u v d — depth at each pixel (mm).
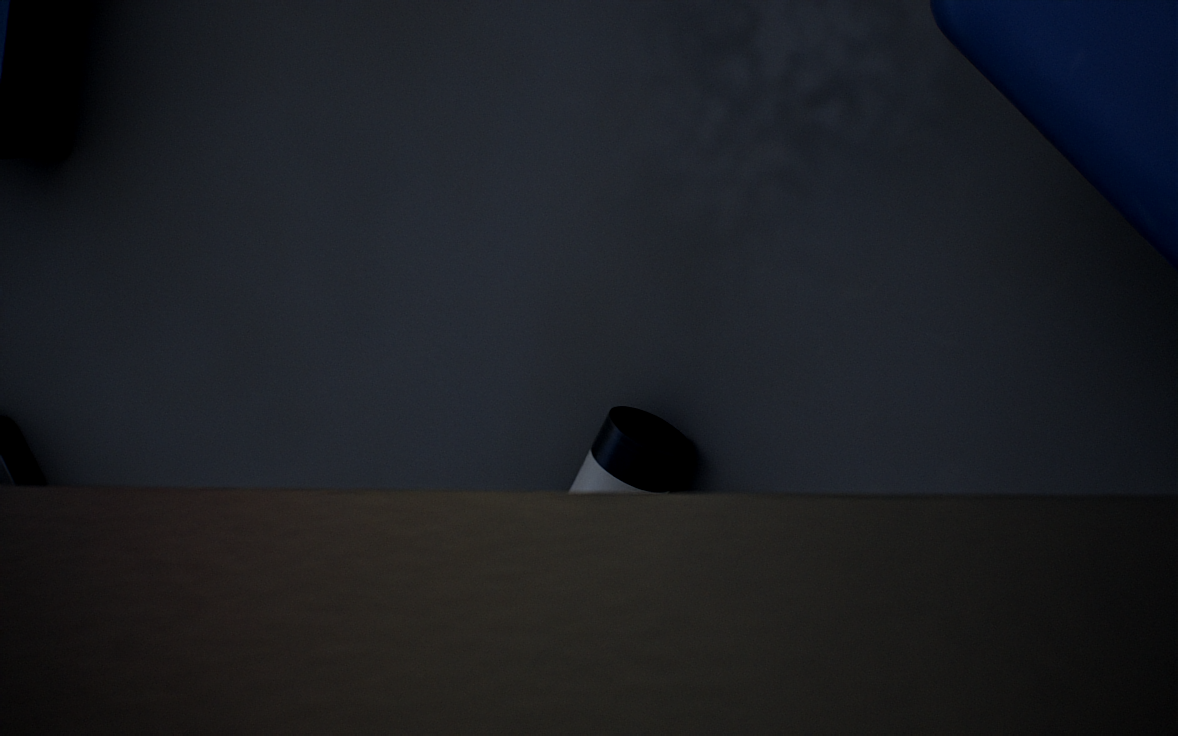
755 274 372
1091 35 242
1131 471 342
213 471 440
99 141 445
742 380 376
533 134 391
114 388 452
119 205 444
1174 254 241
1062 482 349
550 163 390
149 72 436
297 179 420
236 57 424
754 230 371
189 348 439
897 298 359
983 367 353
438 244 405
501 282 399
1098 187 246
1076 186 341
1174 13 237
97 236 449
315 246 420
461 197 401
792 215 367
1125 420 342
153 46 435
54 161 452
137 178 441
